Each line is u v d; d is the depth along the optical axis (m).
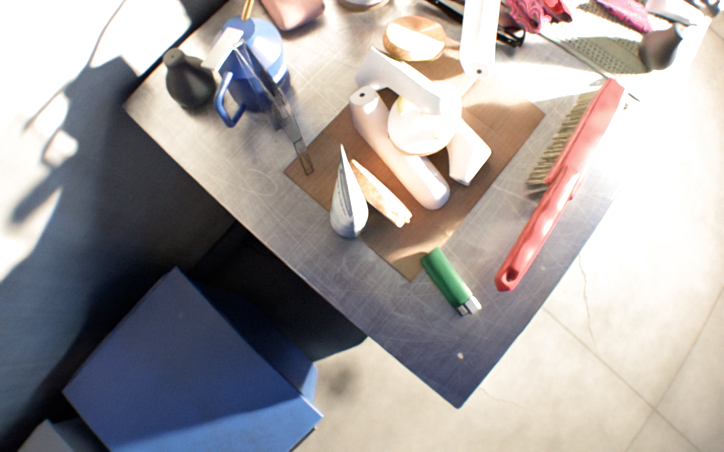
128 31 0.468
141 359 0.772
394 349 0.477
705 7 0.549
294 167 0.510
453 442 1.288
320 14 0.541
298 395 0.766
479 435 1.292
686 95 1.532
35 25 0.350
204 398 0.761
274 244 0.497
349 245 0.498
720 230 1.426
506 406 1.310
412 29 0.512
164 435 0.745
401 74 0.435
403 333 0.480
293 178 0.507
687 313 1.366
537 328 1.358
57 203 0.559
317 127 0.523
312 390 0.943
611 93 0.475
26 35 0.349
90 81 0.471
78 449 0.759
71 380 0.759
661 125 1.501
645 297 1.377
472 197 0.506
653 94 0.542
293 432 0.753
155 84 0.533
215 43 0.444
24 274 0.581
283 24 0.527
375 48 0.495
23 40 0.349
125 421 0.747
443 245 0.499
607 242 1.413
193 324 0.787
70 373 0.950
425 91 0.406
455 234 0.502
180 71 0.463
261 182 0.510
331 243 0.498
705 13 0.558
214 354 0.777
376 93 0.482
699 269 1.397
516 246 0.429
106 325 0.968
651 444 1.276
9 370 0.690
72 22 0.388
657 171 1.465
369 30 0.549
